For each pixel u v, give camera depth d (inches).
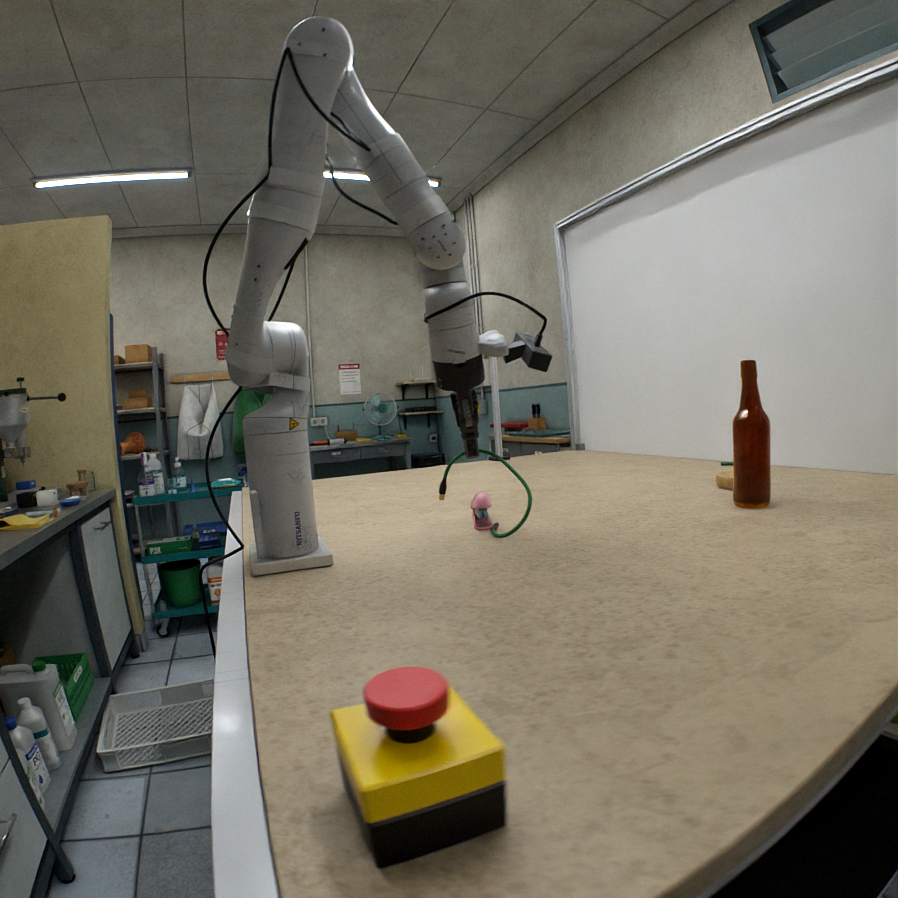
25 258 72.87
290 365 26.32
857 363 37.88
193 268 164.56
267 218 22.56
